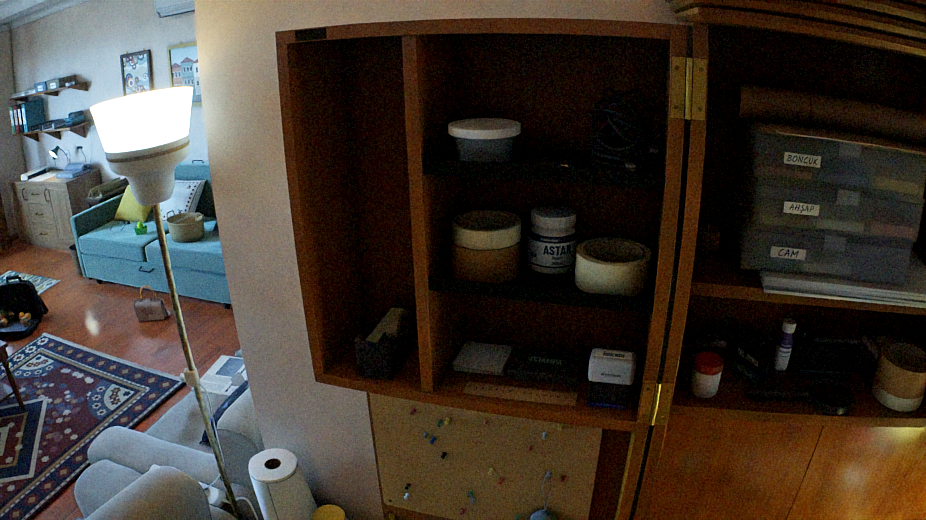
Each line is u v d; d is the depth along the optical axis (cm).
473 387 87.7
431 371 85.8
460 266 81.5
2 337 364.8
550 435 101.3
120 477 172.0
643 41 75.0
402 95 88.7
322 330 91.0
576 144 83.3
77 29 493.9
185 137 120.7
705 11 40.9
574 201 86.5
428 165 74.9
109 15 475.1
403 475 116.1
